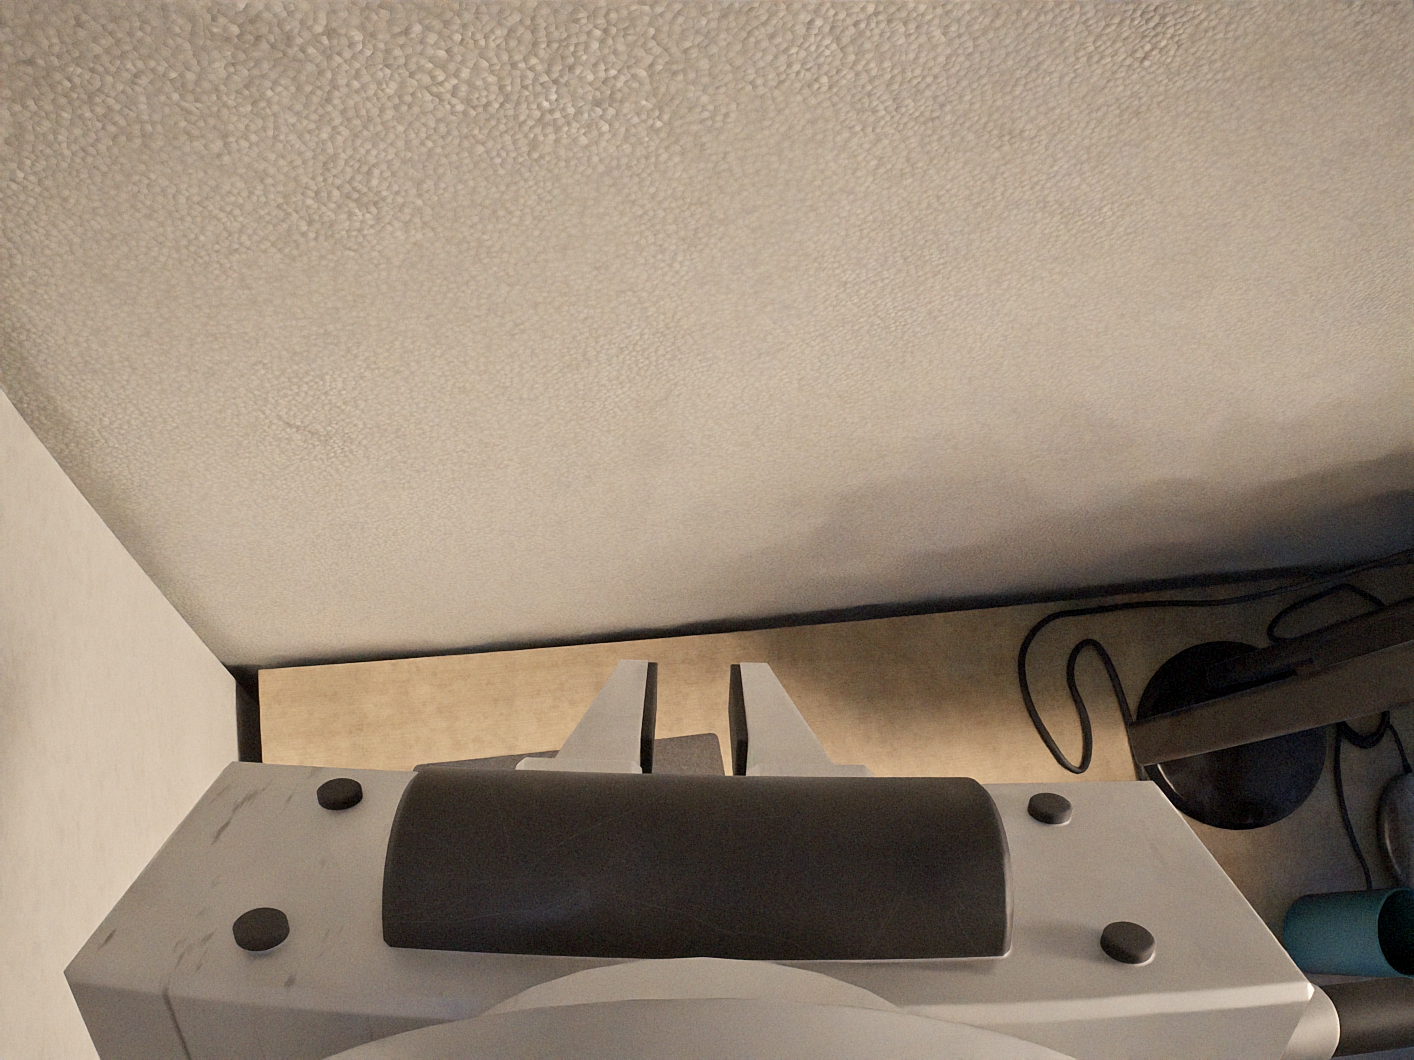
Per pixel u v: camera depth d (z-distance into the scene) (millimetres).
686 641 714
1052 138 251
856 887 101
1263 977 96
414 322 292
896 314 336
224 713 583
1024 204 280
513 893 99
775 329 333
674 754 676
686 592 650
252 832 116
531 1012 59
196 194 218
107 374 285
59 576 301
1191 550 783
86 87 179
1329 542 856
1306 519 746
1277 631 887
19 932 233
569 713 670
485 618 635
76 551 321
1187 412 470
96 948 93
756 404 389
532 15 188
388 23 182
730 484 471
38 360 269
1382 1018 104
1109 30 212
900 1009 90
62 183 204
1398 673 399
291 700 619
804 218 273
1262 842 792
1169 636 845
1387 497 721
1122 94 236
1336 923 711
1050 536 662
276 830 117
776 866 101
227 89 190
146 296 252
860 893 100
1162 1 204
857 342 351
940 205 276
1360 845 823
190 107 192
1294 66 229
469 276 274
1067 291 336
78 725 307
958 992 95
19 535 267
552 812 105
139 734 383
